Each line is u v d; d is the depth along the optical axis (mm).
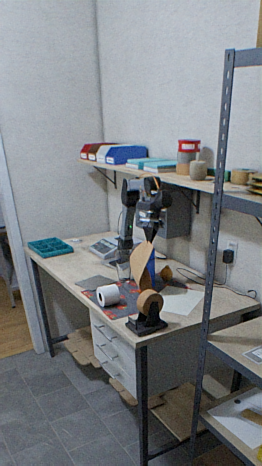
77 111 2223
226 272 1842
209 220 1838
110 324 1609
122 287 1884
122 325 1568
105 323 1721
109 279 1952
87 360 2636
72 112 2213
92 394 2638
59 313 2966
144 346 1509
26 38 1877
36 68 1985
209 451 1991
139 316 1534
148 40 1712
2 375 2836
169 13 1535
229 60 911
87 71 2122
